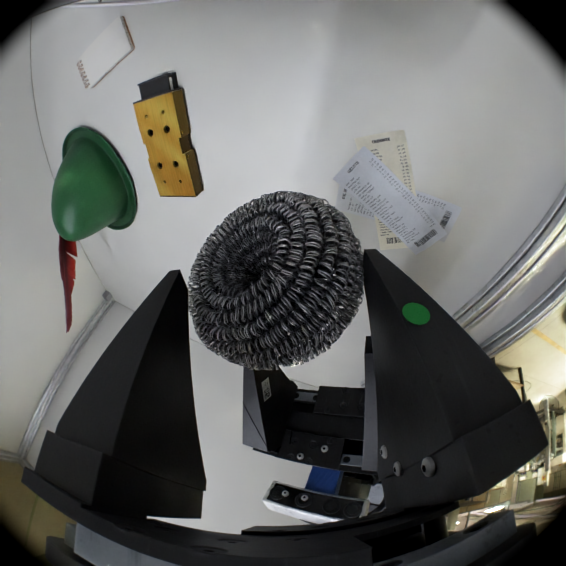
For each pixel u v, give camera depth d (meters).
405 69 0.138
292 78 0.182
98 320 0.741
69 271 0.353
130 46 0.159
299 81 0.182
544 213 0.157
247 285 0.107
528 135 0.115
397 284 0.072
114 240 0.499
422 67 0.129
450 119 0.155
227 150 0.266
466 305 0.306
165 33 0.152
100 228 0.361
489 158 0.161
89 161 0.285
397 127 0.186
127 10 0.116
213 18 0.137
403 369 0.061
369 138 0.206
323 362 0.600
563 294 0.177
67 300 0.343
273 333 0.078
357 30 0.124
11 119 0.192
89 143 0.283
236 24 0.142
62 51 0.147
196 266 0.111
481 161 0.168
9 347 0.360
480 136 0.151
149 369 0.063
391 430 0.067
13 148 0.238
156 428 0.058
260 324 0.082
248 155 0.264
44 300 0.486
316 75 0.173
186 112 0.236
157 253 0.477
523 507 2.405
